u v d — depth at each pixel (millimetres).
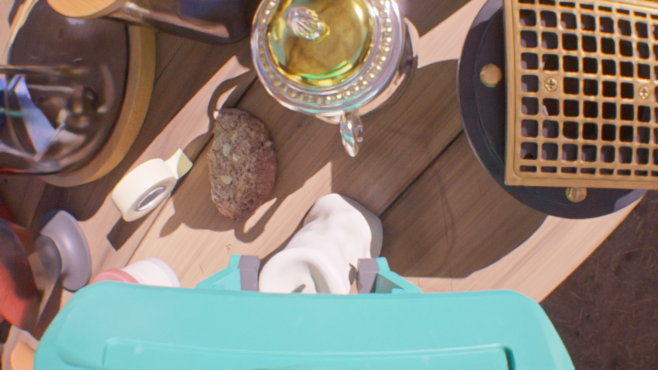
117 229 355
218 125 301
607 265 1064
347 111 199
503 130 208
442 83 272
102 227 360
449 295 165
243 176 302
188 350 126
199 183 326
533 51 180
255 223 321
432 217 291
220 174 306
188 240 338
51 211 360
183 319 138
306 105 200
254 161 299
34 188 377
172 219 338
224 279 182
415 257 298
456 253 291
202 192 327
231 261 198
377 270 200
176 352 125
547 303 1125
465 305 158
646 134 176
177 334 130
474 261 290
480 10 203
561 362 123
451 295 165
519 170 196
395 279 191
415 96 278
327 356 130
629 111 198
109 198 351
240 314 145
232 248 330
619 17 165
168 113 320
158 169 296
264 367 123
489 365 128
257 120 299
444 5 261
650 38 163
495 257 286
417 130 282
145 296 147
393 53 188
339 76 183
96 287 146
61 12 161
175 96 316
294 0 176
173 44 309
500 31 198
